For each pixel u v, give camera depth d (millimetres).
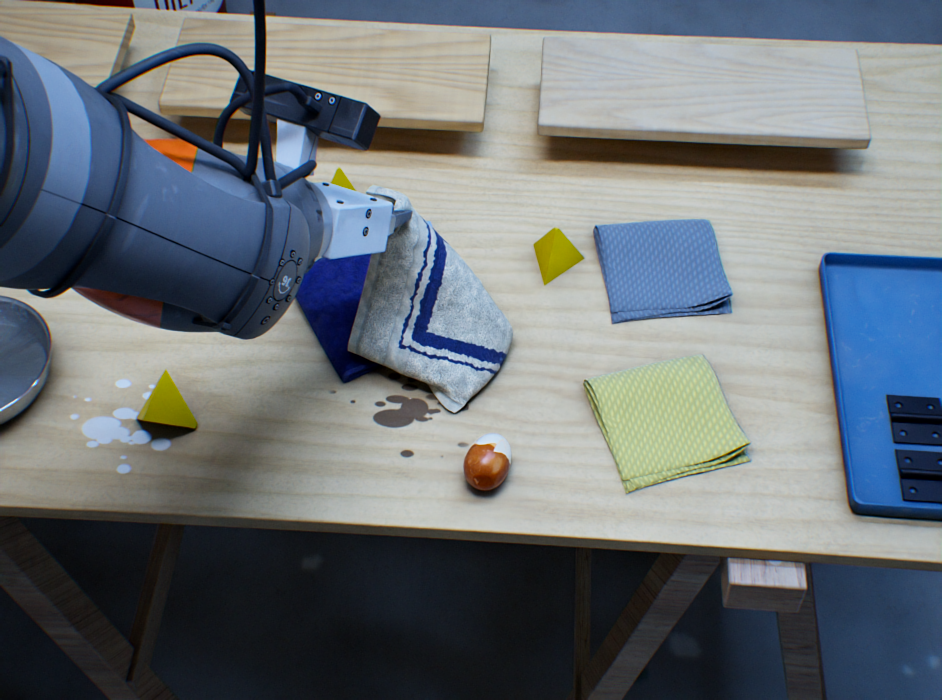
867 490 1232
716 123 1441
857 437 1268
